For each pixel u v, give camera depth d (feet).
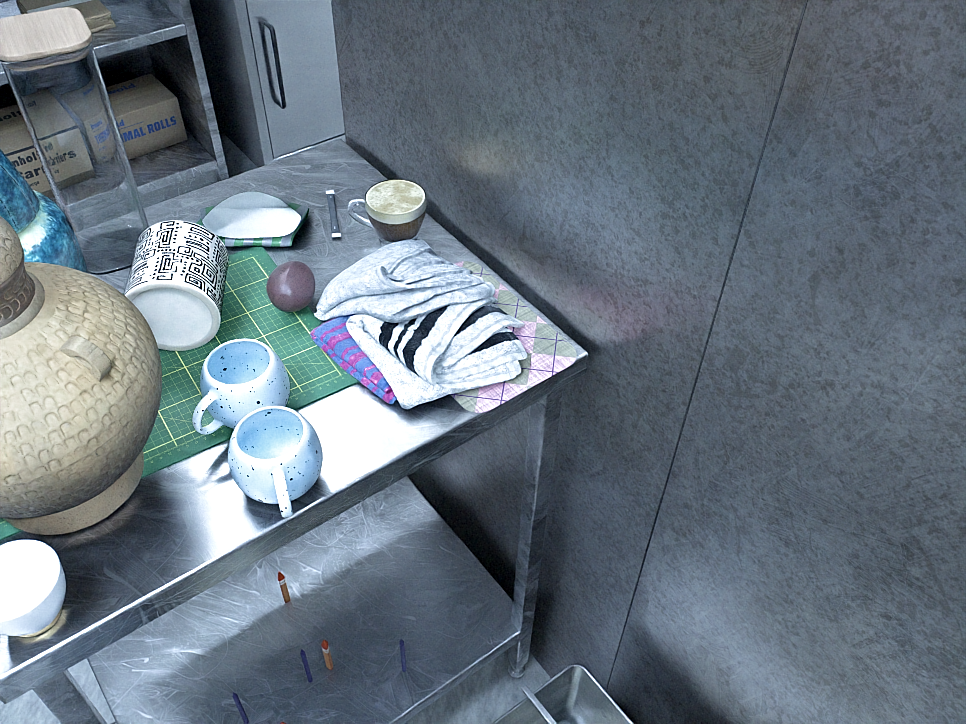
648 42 2.582
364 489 3.105
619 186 2.972
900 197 2.130
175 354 3.443
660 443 3.438
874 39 2.011
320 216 4.104
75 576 2.765
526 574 4.656
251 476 2.800
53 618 2.592
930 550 2.537
